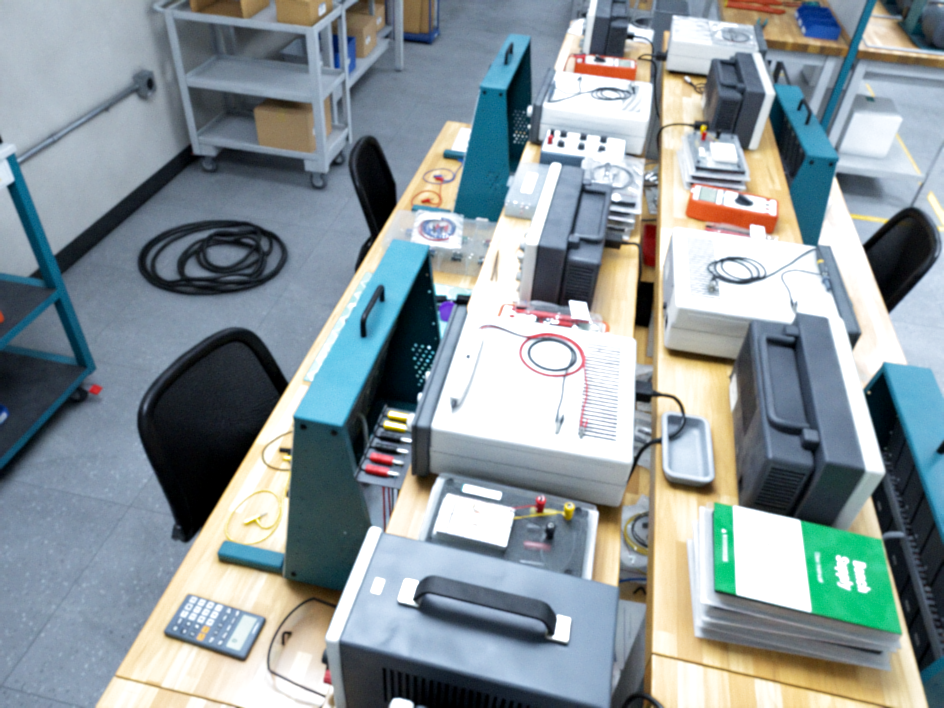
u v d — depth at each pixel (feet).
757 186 5.680
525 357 3.417
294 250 11.870
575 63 7.271
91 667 6.525
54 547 7.439
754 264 4.125
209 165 13.628
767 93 5.829
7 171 6.997
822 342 3.360
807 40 12.603
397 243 4.677
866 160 13.954
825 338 3.385
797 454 2.904
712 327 3.853
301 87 12.746
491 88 6.868
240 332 5.715
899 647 2.556
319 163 12.956
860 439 2.898
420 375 5.443
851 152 14.123
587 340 3.538
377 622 2.196
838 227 8.266
